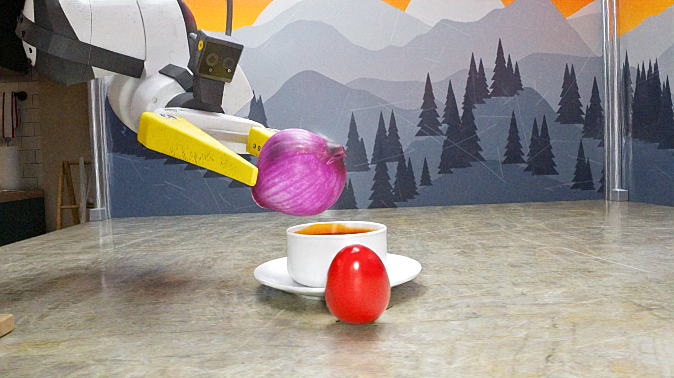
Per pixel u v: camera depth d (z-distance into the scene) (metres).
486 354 0.322
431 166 1.250
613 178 1.242
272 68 1.220
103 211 1.180
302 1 1.214
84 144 2.743
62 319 0.420
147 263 0.652
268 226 0.979
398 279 0.473
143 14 0.538
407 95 1.238
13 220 2.456
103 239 0.872
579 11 1.245
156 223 1.082
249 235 0.870
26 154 2.736
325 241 0.452
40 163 2.741
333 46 1.223
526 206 1.175
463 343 0.342
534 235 0.769
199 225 1.027
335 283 0.359
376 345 0.345
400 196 1.251
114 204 1.221
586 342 0.333
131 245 0.799
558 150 1.262
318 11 1.217
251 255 0.687
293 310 0.432
